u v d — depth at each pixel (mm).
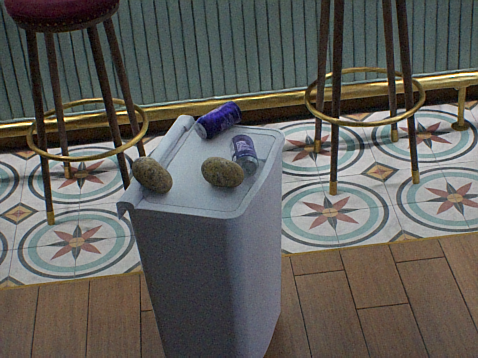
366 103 3775
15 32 3464
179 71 3600
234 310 2457
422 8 3559
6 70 3536
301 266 3032
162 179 2364
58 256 3165
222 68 3613
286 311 2867
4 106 3609
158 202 2359
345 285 2944
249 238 2396
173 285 2467
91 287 3024
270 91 3674
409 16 3570
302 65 3633
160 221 2352
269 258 2592
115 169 3565
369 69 3458
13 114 3631
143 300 2955
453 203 3243
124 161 3177
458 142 3545
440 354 2679
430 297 2872
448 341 2718
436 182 3349
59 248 3200
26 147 3738
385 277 2960
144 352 2771
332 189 3317
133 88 3619
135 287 3008
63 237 3247
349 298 2894
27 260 3159
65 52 3520
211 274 2405
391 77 3414
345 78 3678
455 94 3790
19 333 2874
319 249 3094
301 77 3659
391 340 2737
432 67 3688
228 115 2578
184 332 2557
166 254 2411
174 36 3527
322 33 3280
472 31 3627
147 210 2334
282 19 3531
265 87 3667
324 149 3572
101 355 2773
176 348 2602
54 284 3049
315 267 3023
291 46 3590
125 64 3571
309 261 3049
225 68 3612
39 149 3168
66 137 3442
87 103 3422
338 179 3407
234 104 2597
